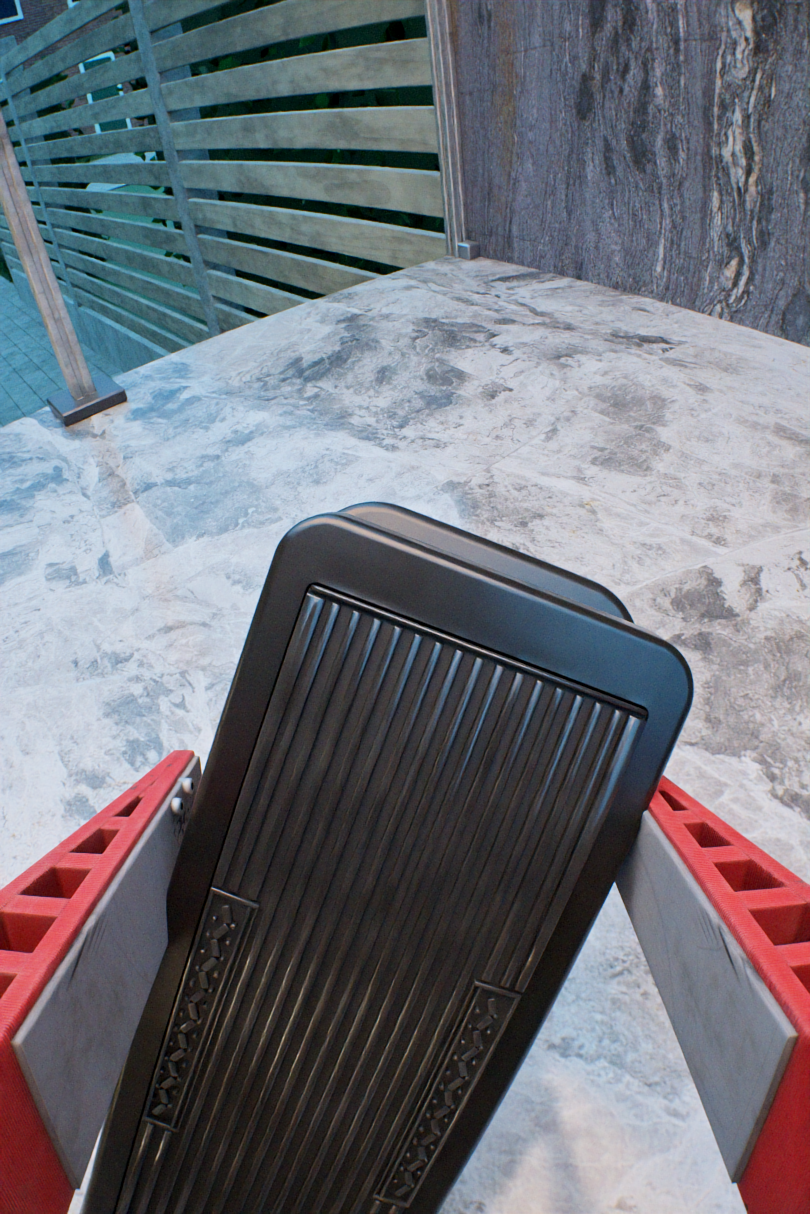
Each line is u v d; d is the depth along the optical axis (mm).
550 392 512
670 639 321
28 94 2537
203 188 1585
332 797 100
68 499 484
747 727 280
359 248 1234
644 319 603
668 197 566
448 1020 101
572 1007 211
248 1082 101
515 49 593
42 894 84
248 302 1707
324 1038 102
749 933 71
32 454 549
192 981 101
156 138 1645
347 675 101
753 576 345
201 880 102
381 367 578
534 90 606
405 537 105
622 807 102
